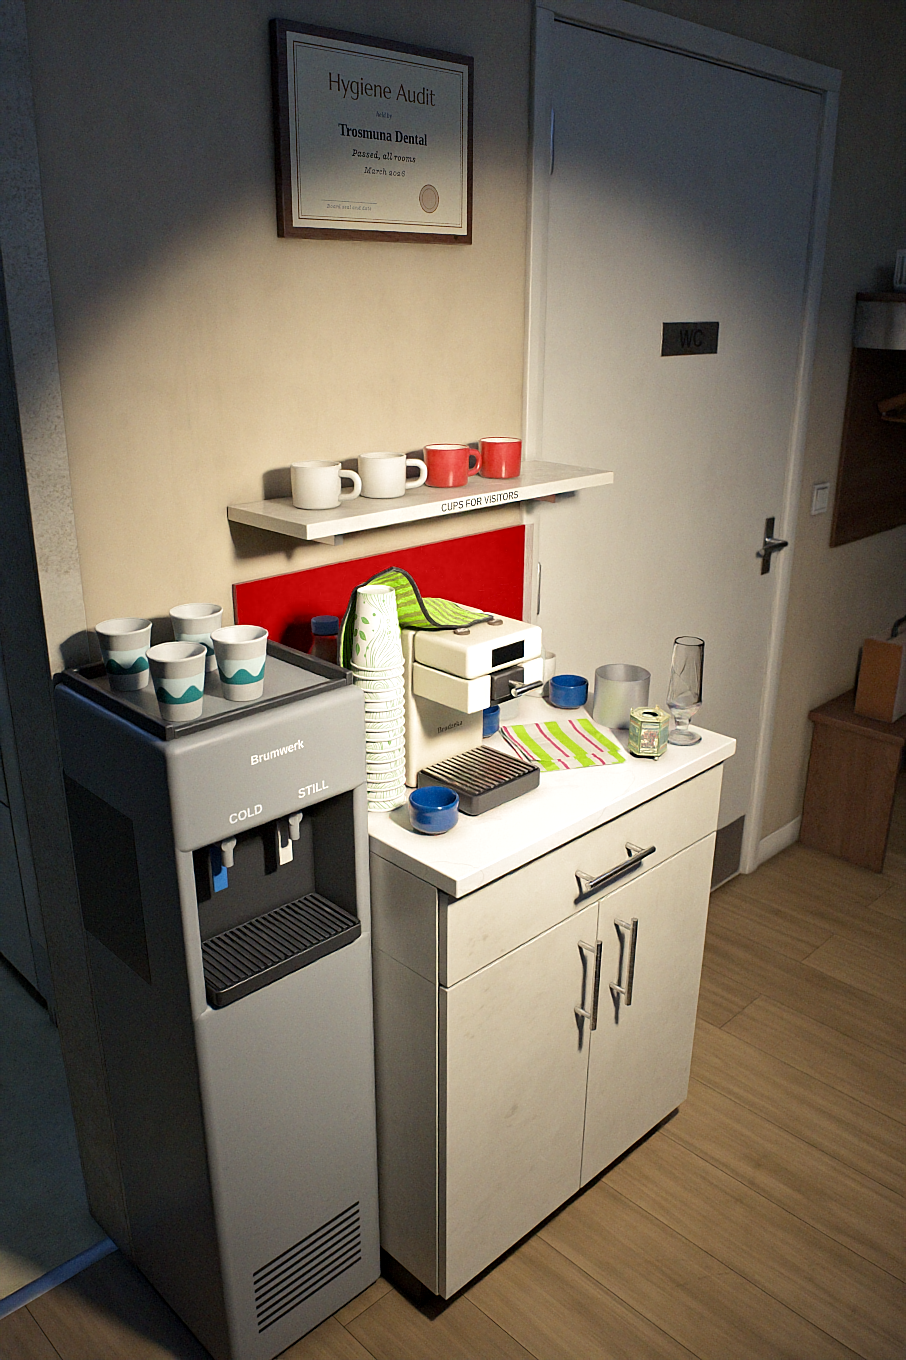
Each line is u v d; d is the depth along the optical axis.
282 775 1.393
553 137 1.884
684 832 1.871
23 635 1.511
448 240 1.762
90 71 1.311
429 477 1.759
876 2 2.527
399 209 1.676
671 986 1.988
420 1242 1.729
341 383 1.708
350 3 1.540
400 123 1.635
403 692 1.579
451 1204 1.657
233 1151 1.503
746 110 2.274
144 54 1.352
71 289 1.368
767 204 2.416
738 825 3.084
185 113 1.412
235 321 1.547
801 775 3.296
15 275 1.301
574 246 2.007
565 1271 1.872
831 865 3.228
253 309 1.563
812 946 2.825
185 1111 1.496
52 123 1.296
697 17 2.082
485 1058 1.618
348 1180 1.703
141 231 1.413
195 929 1.361
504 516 2.055
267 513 1.557
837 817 3.235
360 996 1.610
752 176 2.349
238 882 1.531
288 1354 1.716
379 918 1.584
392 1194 1.756
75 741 1.456
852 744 3.142
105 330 1.415
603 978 1.804
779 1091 2.305
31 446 1.371
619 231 2.085
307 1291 1.702
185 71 1.396
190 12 1.379
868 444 3.028
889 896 3.059
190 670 1.314
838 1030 2.498
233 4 1.417
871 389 2.959
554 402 2.078
